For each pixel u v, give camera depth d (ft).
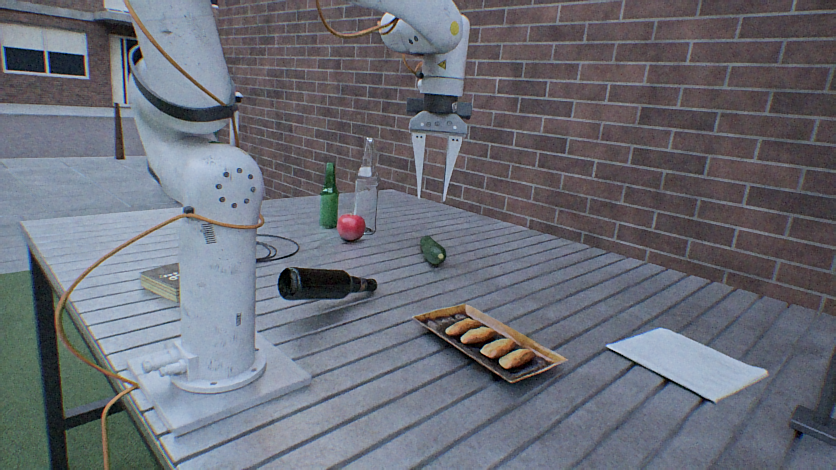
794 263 4.313
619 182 5.297
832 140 4.048
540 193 5.981
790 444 2.235
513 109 6.117
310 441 1.970
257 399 2.112
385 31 2.442
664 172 4.970
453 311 3.119
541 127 5.874
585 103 5.465
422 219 5.602
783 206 4.322
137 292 3.110
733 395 2.535
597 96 5.362
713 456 2.059
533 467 1.903
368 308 3.170
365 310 3.137
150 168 2.175
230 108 1.893
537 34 5.780
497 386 2.424
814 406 2.577
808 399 2.563
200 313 2.060
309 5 8.835
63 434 4.795
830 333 3.429
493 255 4.555
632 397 2.434
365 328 2.898
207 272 2.016
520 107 6.044
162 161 2.114
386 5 2.250
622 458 1.997
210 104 1.859
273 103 10.059
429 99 2.820
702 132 4.695
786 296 4.379
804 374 2.821
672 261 5.010
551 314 3.327
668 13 4.789
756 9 4.305
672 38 4.788
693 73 4.695
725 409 2.405
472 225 5.530
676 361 2.805
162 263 3.621
